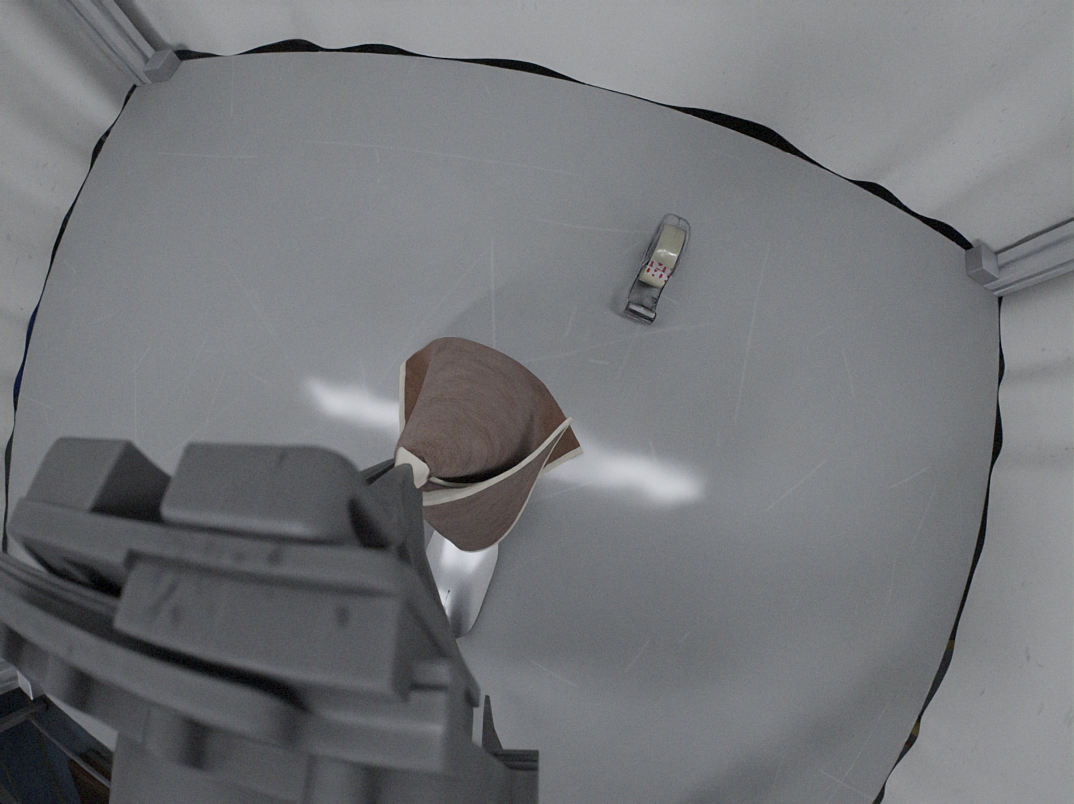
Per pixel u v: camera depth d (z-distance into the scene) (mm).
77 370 426
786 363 457
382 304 446
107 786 961
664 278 405
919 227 481
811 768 423
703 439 448
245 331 439
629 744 421
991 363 472
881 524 448
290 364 438
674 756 421
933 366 466
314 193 452
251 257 445
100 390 426
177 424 428
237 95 460
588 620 431
